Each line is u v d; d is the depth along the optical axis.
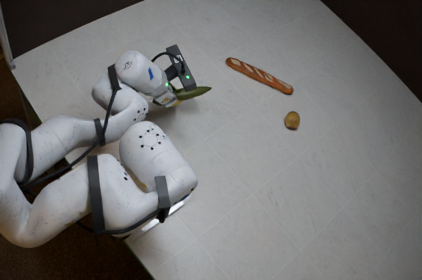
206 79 1.220
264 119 1.202
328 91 1.331
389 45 1.440
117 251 1.712
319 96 1.308
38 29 1.066
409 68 1.419
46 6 1.015
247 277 0.956
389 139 1.303
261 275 0.967
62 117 0.746
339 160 1.201
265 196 1.078
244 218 1.032
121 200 0.642
